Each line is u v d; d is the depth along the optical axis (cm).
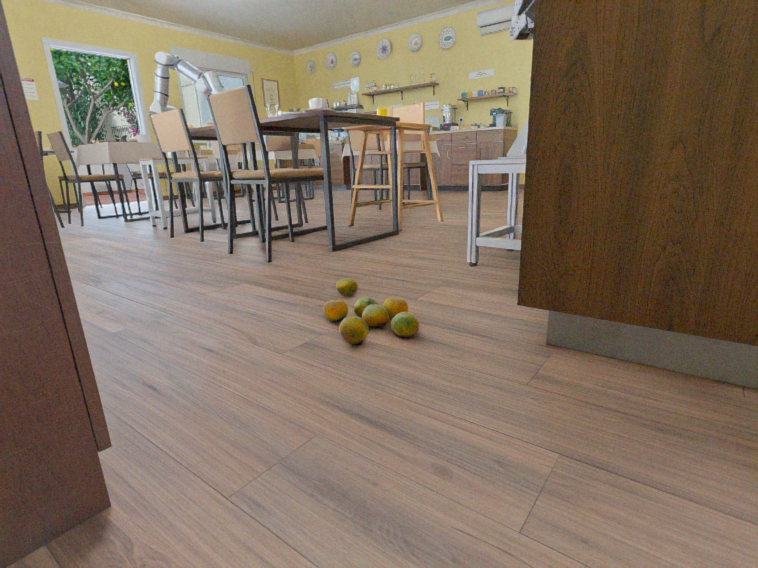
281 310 147.4
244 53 782.0
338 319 133.1
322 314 142.0
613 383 92.7
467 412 84.1
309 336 124.2
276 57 837.8
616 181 93.0
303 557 54.4
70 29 573.9
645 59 84.8
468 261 197.6
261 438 78.5
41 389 54.7
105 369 108.3
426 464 70.2
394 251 237.1
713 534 55.4
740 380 89.9
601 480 65.3
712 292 87.5
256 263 220.4
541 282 108.5
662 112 85.2
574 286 103.8
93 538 58.4
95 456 61.0
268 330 129.9
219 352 115.8
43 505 56.7
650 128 87.0
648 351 99.2
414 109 322.2
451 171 661.9
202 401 91.7
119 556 55.5
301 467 70.6
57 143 391.0
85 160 430.7
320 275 191.9
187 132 272.7
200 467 71.5
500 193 592.5
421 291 162.9
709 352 92.0
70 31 574.2
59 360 55.8
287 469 70.2
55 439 56.7
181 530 59.1
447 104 697.4
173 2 587.7
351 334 114.1
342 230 318.2
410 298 155.1
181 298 165.4
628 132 89.5
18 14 530.6
